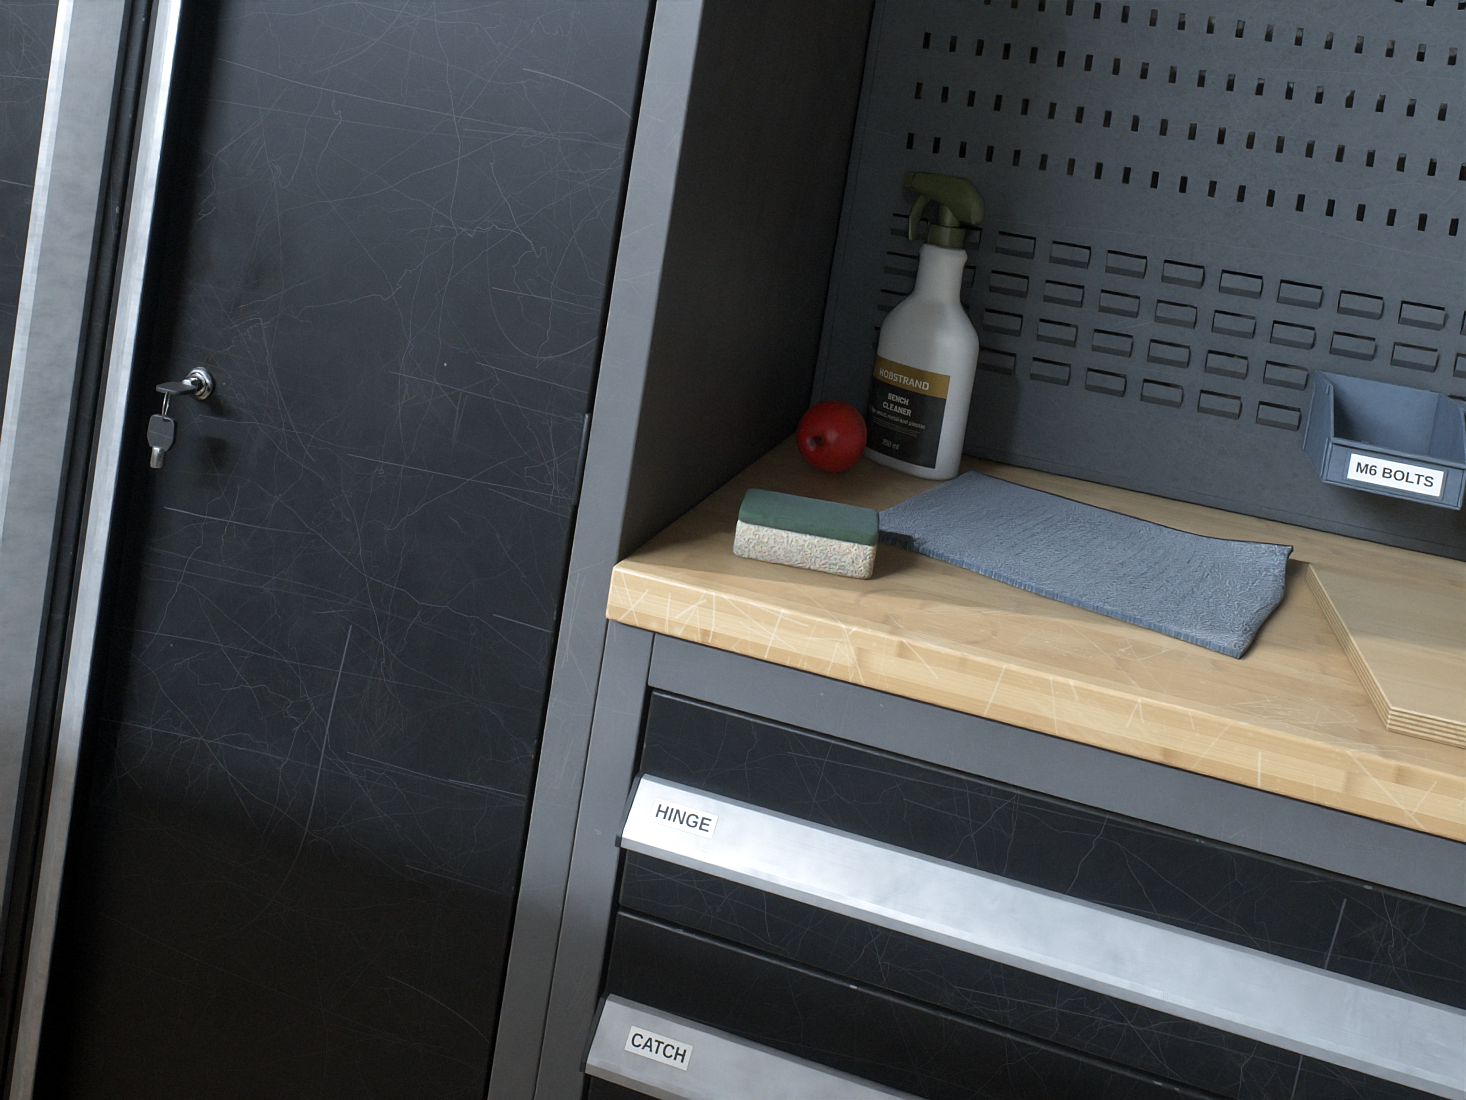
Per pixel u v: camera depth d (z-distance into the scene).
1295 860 0.782
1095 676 0.813
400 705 0.926
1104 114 1.311
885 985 0.843
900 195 1.361
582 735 0.891
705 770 0.872
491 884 0.910
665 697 0.878
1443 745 0.791
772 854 0.839
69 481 0.992
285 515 0.947
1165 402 1.296
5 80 1.004
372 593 0.931
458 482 0.914
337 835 0.939
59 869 0.962
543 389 0.898
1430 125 1.239
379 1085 0.932
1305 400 1.267
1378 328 1.251
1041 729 0.805
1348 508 1.259
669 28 0.873
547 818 0.898
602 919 0.889
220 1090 0.964
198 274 0.964
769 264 1.140
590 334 0.889
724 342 1.046
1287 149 1.270
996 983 0.826
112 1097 0.987
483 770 0.911
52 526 0.987
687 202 0.902
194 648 0.967
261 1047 0.955
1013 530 1.091
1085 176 1.316
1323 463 1.135
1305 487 1.268
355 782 0.935
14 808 0.997
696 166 0.907
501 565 0.906
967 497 1.167
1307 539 1.229
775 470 1.176
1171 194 1.296
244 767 0.957
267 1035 0.954
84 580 0.969
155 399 0.973
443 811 0.918
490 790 0.910
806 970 0.857
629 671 0.883
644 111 0.878
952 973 0.833
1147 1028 0.804
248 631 0.955
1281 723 0.786
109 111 0.973
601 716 0.888
